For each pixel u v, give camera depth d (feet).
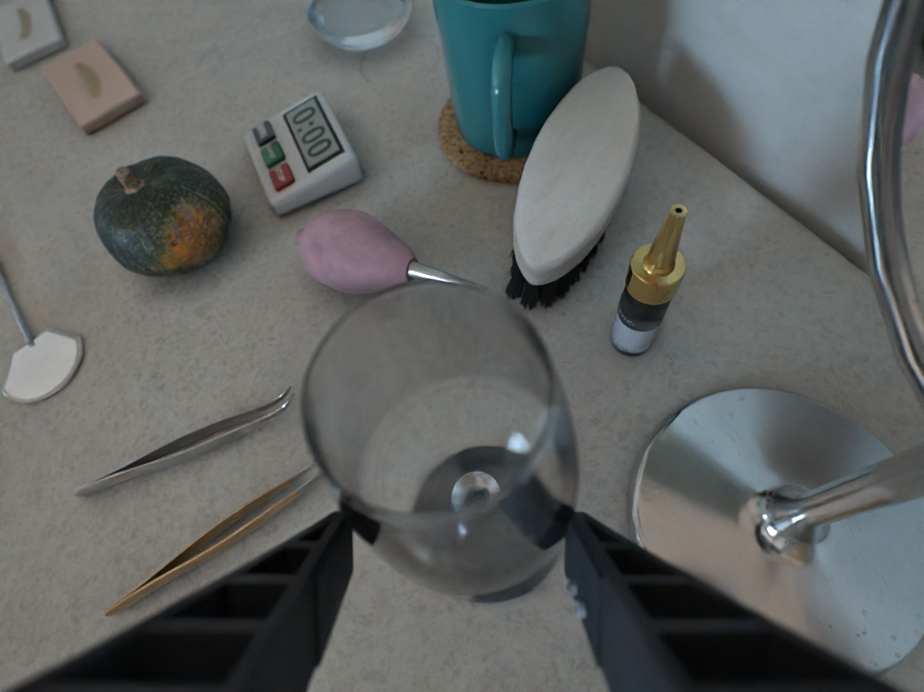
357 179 1.050
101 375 0.933
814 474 0.680
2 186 1.200
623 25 1.066
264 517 0.766
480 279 0.932
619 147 0.828
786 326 0.826
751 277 0.872
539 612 0.687
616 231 0.945
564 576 0.703
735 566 0.647
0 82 1.397
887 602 0.618
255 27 1.367
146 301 0.996
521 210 0.790
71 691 0.220
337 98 1.198
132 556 0.781
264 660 0.249
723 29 0.879
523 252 0.768
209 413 0.874
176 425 0.871
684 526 0.680
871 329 0.808
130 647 0.261
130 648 0.261
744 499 0.674
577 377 0.828
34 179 1.197
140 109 1.267
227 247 1.034
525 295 0.860
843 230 0.894
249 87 1.255
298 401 0.865
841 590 0.622
